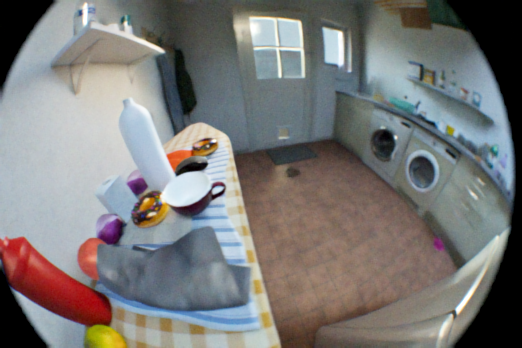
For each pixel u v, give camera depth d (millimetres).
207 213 282
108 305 107
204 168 407
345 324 399
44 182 113
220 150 494
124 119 213
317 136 2375
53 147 144
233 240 229
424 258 566
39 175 97
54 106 121
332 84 1830
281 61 1559
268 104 1927
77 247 183
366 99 1354
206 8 938
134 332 90
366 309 519
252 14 1092
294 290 776
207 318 130
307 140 2393
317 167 1807
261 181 1713
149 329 103
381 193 1285
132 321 105
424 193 823
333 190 1453
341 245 966
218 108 1817
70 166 212
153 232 248
